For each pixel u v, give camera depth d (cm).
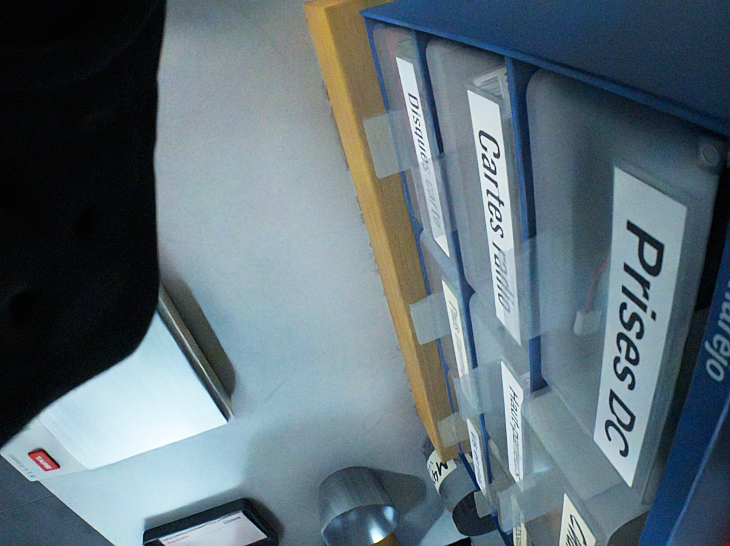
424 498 50.9
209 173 27.3
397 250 26.8
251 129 26.7
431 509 52.6
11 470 143.9
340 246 32.2
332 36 20.2
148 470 38.1
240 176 27.9
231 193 28.3
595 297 13.9
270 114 26.6
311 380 37.5
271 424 38.9
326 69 24.3
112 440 32.3
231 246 30.0
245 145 27.1
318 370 37.2
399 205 25.4
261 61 24.9
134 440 32.9
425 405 35.3
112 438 32.2
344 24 20.1
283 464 41.8
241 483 41.8
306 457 42.1
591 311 14.2
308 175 29.1
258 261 31.1
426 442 44.7
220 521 42.8
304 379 37.3
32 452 31.9
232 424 37.7
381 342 37.4
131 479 38.1
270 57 25.0
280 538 48.0
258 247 30.6
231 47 24.1
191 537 43.1
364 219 31.2
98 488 37.7
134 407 31.4
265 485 42.7
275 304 33.1
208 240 29.4
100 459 33.0
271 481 42.7
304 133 27.7
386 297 34.8
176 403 32.1
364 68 21.3
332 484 42.9
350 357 37.3
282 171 28.5
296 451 41.3
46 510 157.4
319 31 22.2
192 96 24.9
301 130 27.5
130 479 38.1
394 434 43.6
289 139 27.6
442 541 57.7
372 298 35.0
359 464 44.6
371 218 28.2
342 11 19.7
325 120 27.6
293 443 40.7
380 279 34.4
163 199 27.3
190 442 37.6
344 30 20.2
